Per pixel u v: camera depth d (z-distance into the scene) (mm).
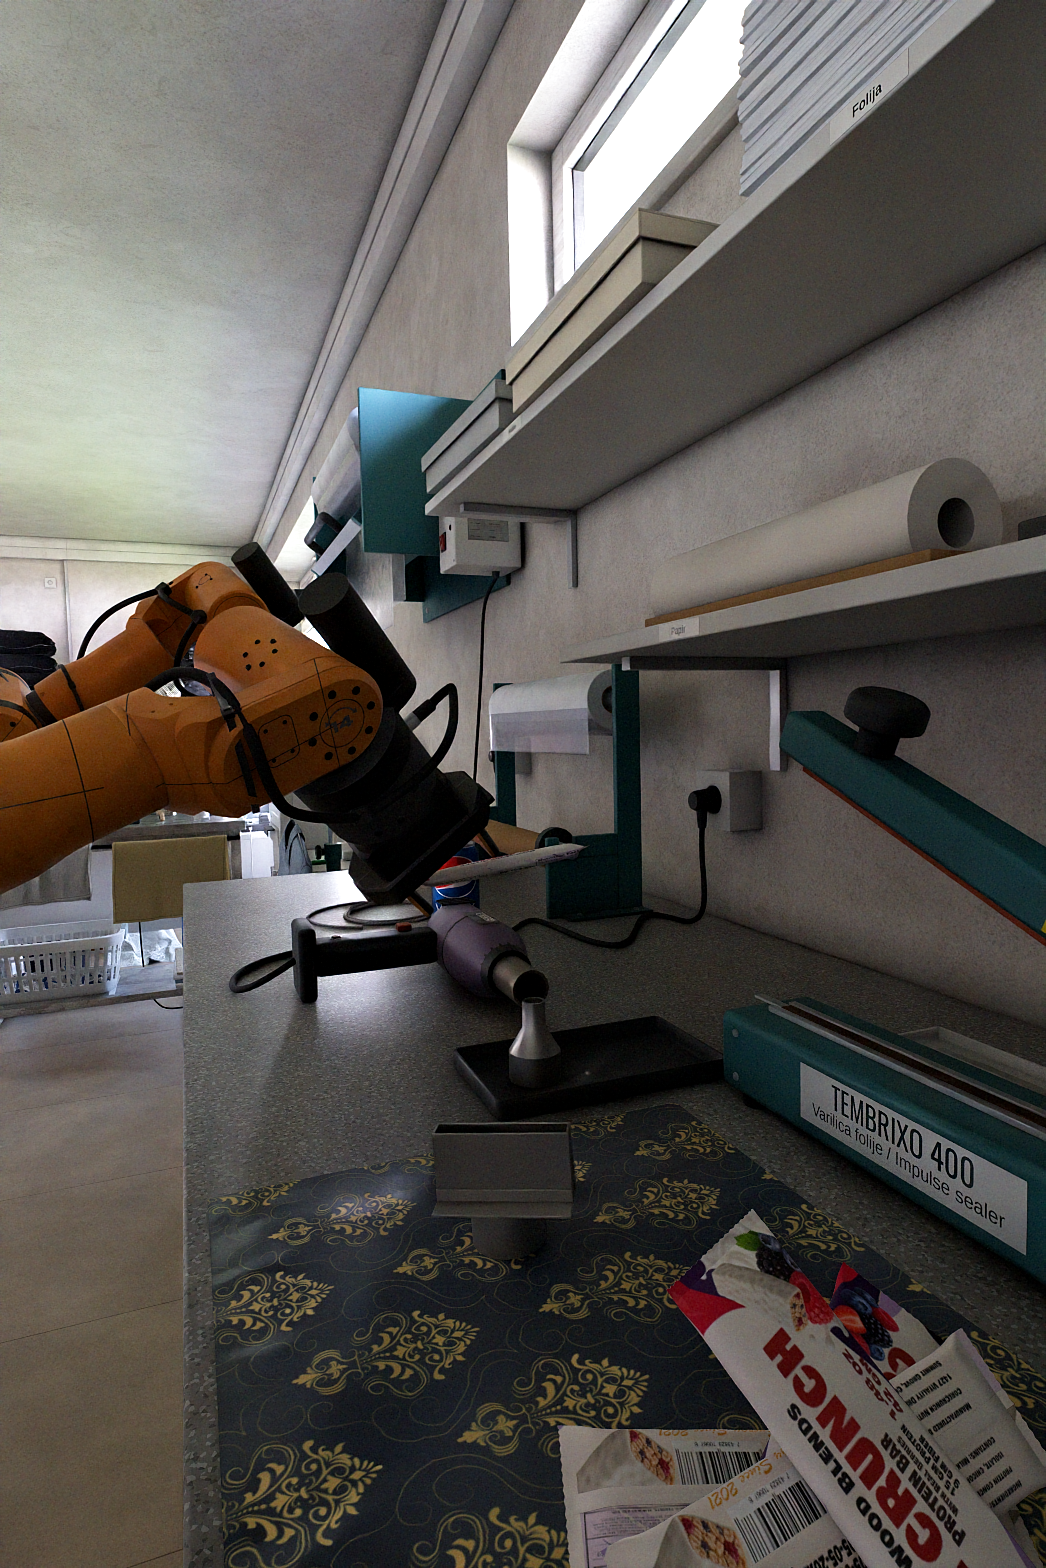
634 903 1267
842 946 1000
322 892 1465
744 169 708
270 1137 583
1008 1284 415
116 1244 2015
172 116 2307
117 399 4237
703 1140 563
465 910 935
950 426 829
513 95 1794
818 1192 499
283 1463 322
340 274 3125
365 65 2146
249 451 5066
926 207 675
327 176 2571
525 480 1398
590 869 1238
